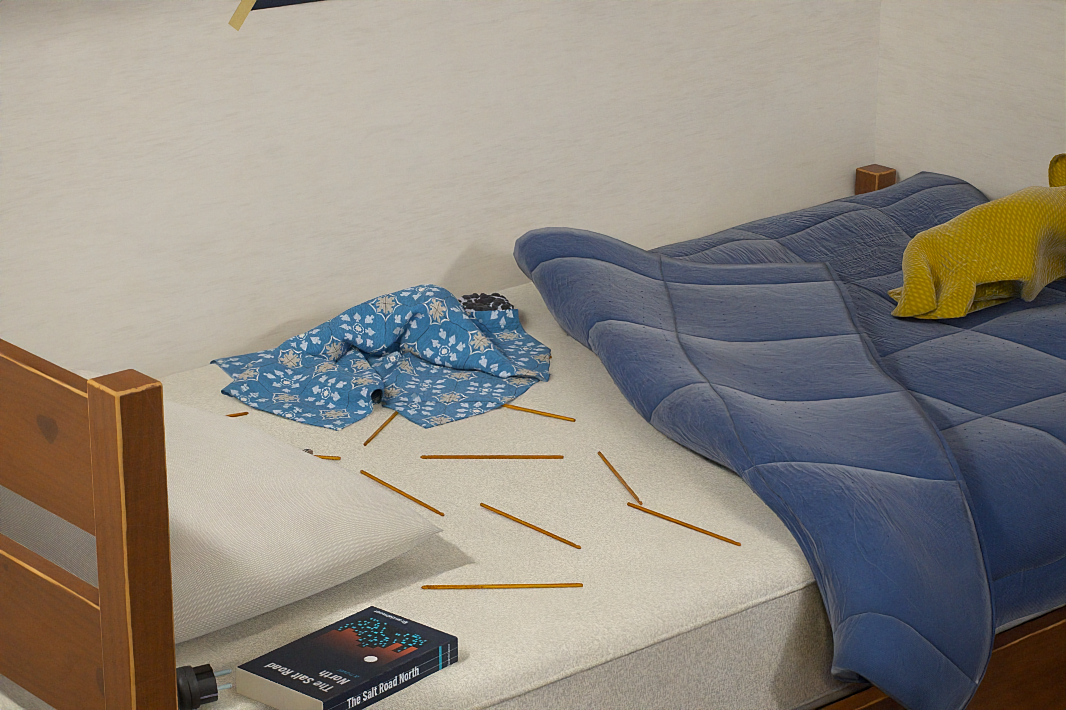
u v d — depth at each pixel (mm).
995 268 3328
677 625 2612
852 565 2666
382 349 3260
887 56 4013
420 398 3138
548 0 3578
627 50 3692
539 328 3397
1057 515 2883
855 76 4004
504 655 2502
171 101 3230
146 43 3187
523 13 3555
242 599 2498
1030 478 2896
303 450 2974
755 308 3327
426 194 3523
